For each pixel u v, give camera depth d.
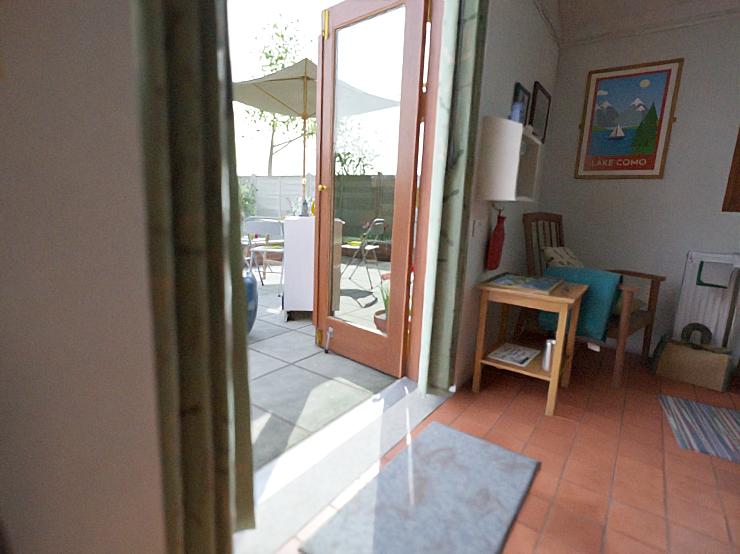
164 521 0.822
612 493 1.381
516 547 1.142
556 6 2.601
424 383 1.893
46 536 0.632
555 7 2.585
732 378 2.428
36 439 0.602
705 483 1.458
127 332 0.687
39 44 0.541
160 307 0.734
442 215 1.801
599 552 1.139
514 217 2.516
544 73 2.599
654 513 1.298
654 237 2.641
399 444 1.606
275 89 4.679
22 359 0.574
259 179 9.475
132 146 0.652
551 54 2.671
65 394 0.625
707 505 1.346
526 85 2.324
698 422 1.874
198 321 0.795
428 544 1.131
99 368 0.659
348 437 1.634
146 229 0.715
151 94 0.669
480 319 2.023
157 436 0.760
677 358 2.344
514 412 1.901
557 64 2.839
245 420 1.026
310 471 1.419
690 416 1.926
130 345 0.694
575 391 2.153
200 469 0.860
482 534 1.174
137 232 0.677
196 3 0.754
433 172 1.770
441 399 1.992
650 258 2.668
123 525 0.731
